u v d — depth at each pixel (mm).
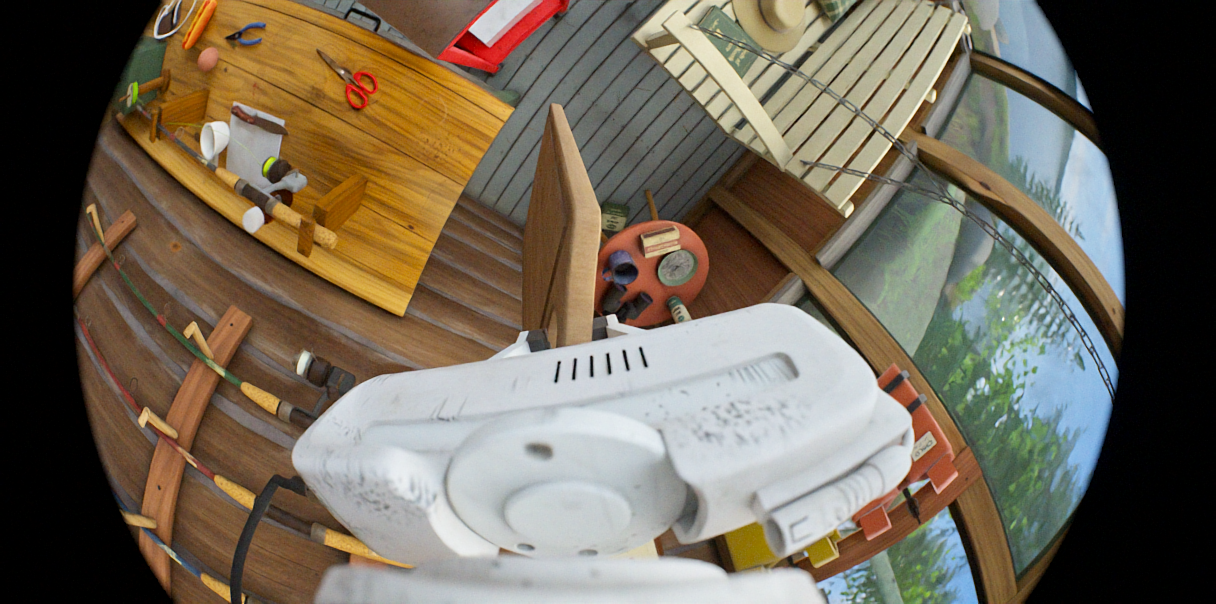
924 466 329
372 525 53
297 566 149
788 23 567
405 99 401
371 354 515
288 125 335
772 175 1254
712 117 864
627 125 1230
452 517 61
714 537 722
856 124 564
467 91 425
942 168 532
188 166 211
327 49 281
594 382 90
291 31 214
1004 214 312
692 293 1155
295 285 448
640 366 94
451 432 79
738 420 62
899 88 448
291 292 435
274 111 301
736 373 83
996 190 316
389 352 556
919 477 340
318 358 344
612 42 981
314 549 194
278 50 223
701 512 57
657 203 1501
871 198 722
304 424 273
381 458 51
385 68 352
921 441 358
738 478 53
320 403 316
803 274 904
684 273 1080
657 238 930
